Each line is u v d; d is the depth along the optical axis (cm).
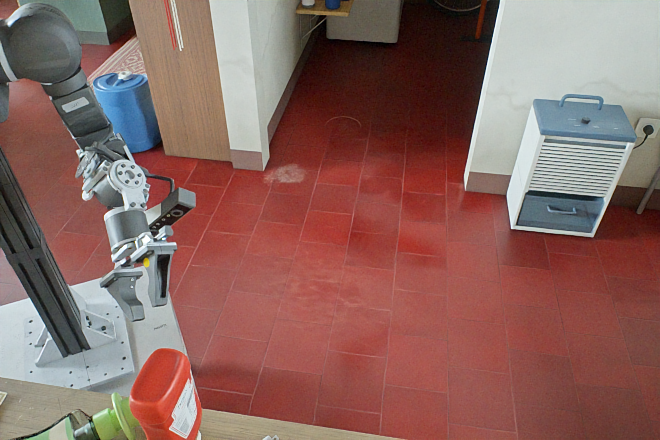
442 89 317.3
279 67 276.4
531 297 195.3
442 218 228.6
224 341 180.2
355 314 189.1
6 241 96.6
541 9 187.3
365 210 232.4
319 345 179.1
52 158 261.6
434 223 226.1
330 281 201.0
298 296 195.3
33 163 258.4
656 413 160.7
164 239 71.0
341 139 275.4
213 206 234.1
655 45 189.0
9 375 116.4
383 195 240.4
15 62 76.9
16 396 76.8
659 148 214.6
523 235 220.7
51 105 301.3
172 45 224.3
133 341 123.4
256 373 170.9
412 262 208.7
